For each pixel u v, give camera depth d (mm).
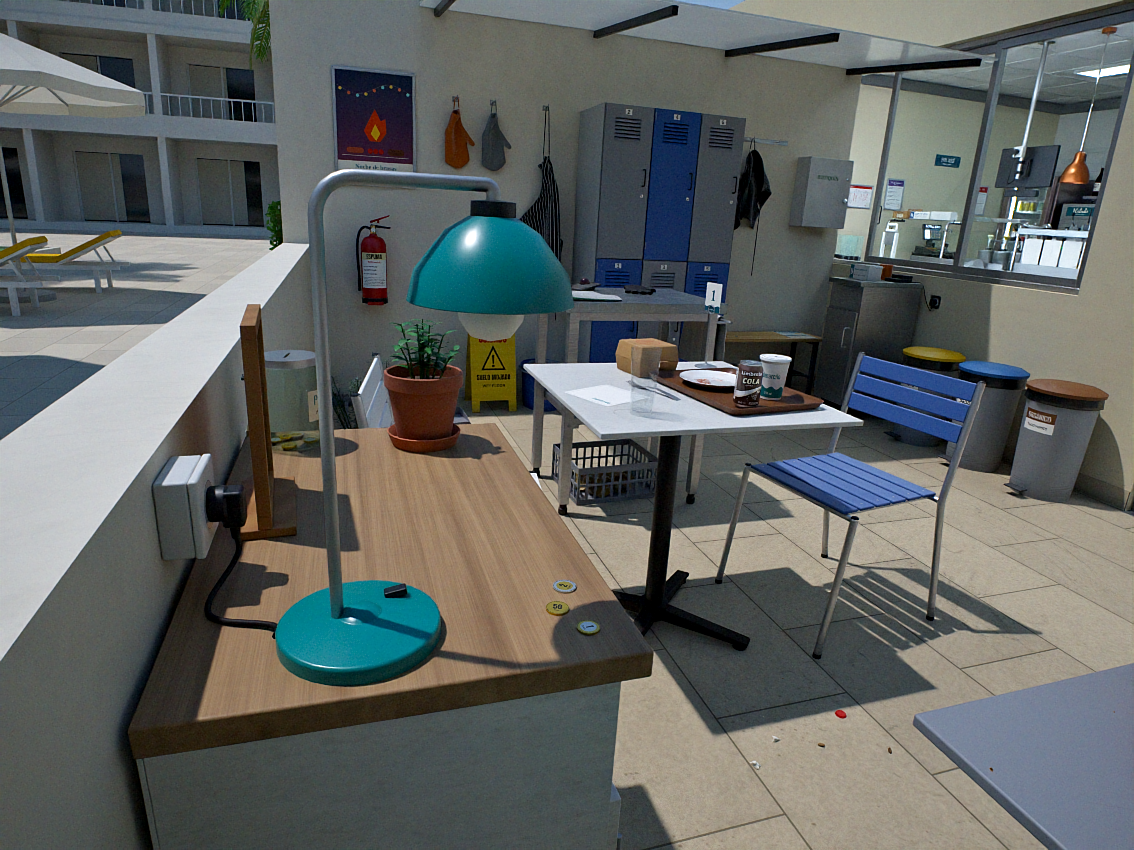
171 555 668
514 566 787
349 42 3716
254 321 767
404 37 3790
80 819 443
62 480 582
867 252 4878
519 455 3490
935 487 3366
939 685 1881
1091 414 3110
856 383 2349
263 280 2078
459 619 679
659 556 2028
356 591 680
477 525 884
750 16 3210
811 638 2070
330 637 605
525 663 619
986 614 2250
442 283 527
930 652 2029
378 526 866
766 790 1500
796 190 4772
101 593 505
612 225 3998
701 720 1704
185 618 654
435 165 4041
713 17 3324
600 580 767
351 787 594
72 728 440
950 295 4092
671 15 3154
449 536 850
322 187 518
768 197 4727
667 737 1641
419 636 620
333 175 519
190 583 713
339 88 3764
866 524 2898
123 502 564
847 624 2153
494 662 618
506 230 541
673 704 1755
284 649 592
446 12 3815
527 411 4265
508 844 670
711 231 4200
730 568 2467
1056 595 2393
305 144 3801
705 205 4137
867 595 2332
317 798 587
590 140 4032
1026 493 3304
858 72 4543
